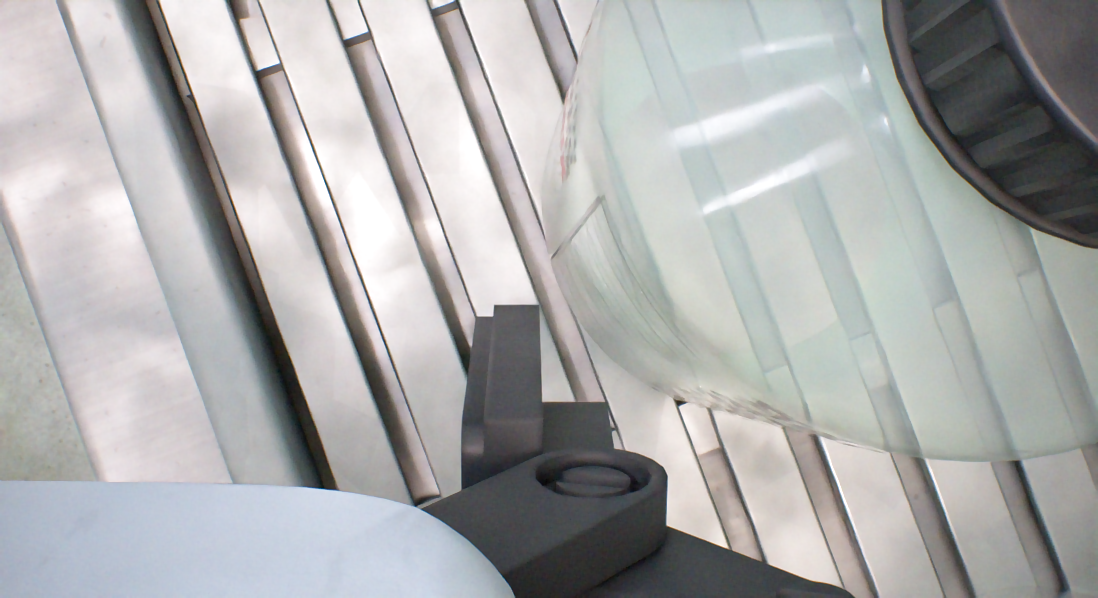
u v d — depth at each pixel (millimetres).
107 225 308
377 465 297
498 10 303
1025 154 106
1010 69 100
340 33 302
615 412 301
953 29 106
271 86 311
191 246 279
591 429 133
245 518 82
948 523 305
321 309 298
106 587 70
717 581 102
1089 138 97
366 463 297
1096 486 307
